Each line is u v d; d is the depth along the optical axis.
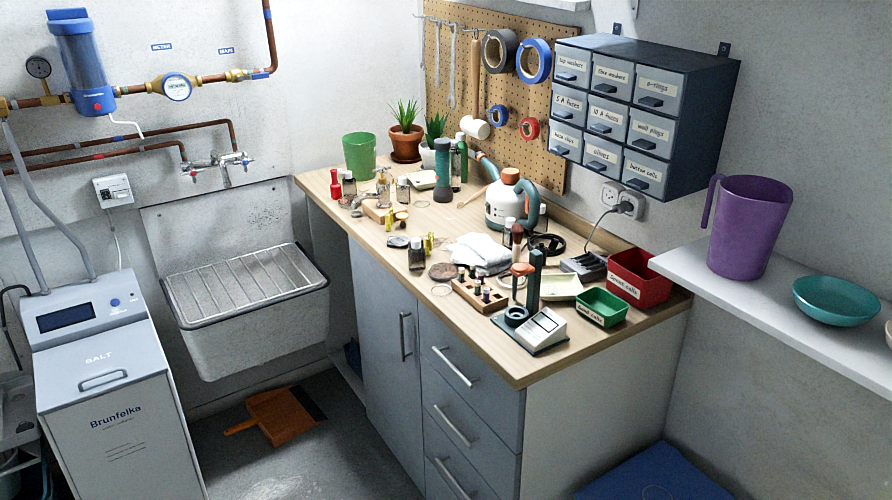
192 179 1.790
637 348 1.378
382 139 2.230
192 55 1.759
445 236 1.680
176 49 1.731
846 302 1.036
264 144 1.981
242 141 1.938
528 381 1.199
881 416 1.133
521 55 1.580
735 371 1.380
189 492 1.836
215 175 1.937
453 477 1.551
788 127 1.127
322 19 1.934
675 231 1.412
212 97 1.835
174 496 1.812
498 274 1.507
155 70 1.725
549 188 1.721
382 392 1.943
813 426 1.255
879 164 1.018
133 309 1.794
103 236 1.851
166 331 2.088
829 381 1.198
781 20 1.086
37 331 1.689
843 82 1.030
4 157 1.596
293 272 2.227
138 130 1.662
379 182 1.745
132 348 1.691
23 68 1.566
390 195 1.918
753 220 1.054
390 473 2.071
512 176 1.652
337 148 2.147
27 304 1.726
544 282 1.456
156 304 2.029
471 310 1.376
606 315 1.287
